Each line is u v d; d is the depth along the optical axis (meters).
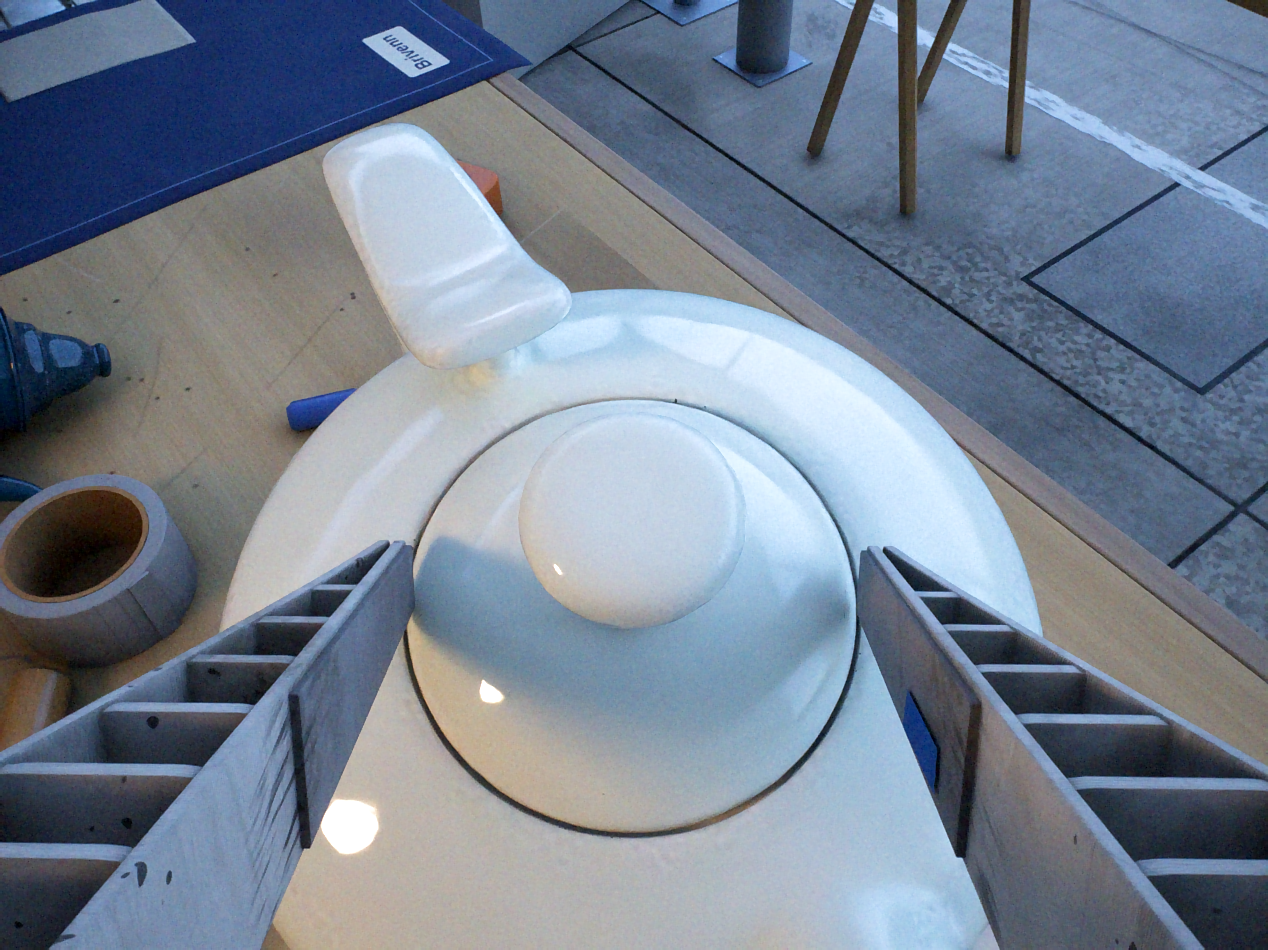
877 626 0.150
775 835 0.155
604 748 0.151
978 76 2.389
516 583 0.157
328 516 0.181
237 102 0.929
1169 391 1.768
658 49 2.506
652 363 0.189
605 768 0.151
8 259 0.801
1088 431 1.719
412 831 0.157
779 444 0.181
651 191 0.831
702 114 2.328
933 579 0.146
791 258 2.013
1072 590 0.589
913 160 1.997
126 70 0.962
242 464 0.666
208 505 0.646
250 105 0.925
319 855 0.161
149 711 0.102
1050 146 2.213
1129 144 2.206
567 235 0.799
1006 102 2.320
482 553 0.162
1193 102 2.298
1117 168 2.158
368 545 0.175
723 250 0.783
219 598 0.603
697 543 0.134
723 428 0.176
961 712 0.111
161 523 0.575
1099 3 2.576
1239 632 0.569
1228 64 2.388
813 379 0.192
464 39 0.985
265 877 0.102
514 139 0.881
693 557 0.133
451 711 0.158
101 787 0.090
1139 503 1.624
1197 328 1.859
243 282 0.777
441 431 0.184
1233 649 0.563
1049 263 1.979
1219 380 1.779
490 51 0.971
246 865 0.097
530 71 2.462
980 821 0.107
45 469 0.668
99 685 0.570
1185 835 0.090
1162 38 2.466
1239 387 1.769
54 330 0.750
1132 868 0.077
